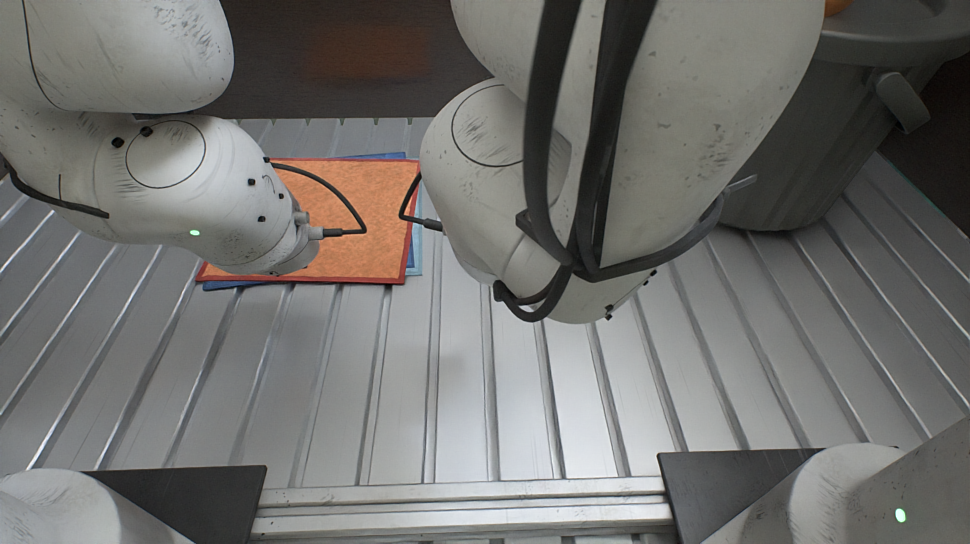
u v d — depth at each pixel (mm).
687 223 177
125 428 419
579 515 335
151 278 519
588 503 345
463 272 527
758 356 470
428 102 727
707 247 566
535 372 444
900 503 216
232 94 708
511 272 215
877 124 454
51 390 429
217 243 302
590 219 107
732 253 550
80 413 415
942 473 197
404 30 651
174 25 222
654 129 134
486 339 483
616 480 350
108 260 540
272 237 336
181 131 275
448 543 350
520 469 385
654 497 348
